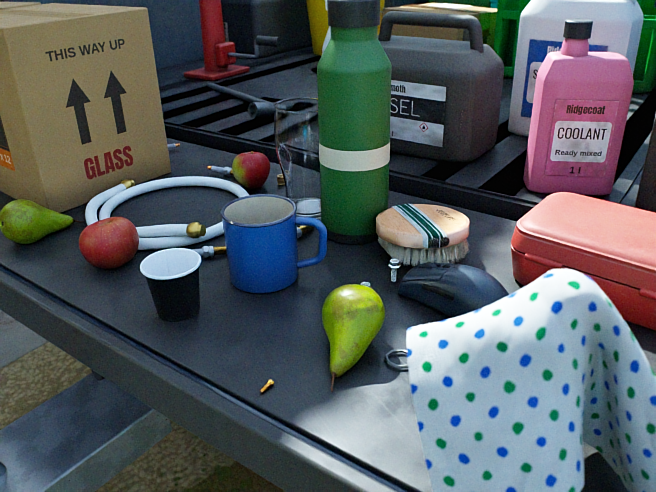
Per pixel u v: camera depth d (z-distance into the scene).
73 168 0.855
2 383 1.768
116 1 1.615
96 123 0.864
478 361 0.340
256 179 0.894
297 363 0.541
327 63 0.659
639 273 0.551
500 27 1.478
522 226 0.625
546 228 0.609
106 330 0.608
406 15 0.970
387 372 0.527
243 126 1.185
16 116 0.795
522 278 0.642
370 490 0.409
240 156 0.892
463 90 0.901
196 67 1.791
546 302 0.336
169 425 0.944
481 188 0.865
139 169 0.946
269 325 0.596
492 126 0.984
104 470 0.851
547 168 0.820
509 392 0.331
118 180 0.921
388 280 0.667
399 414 0.480
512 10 1.546
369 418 0.476
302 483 0.451
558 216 0.634
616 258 0.561
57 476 0.788
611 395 0.370
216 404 0.490
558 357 0.332
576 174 0.817
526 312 0.340
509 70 1.510
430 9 1.692
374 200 0.725
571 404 0.335
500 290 0.581
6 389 1.743
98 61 0.838
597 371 0.372
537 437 0.327
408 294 0.628
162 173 0.985
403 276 0.674
